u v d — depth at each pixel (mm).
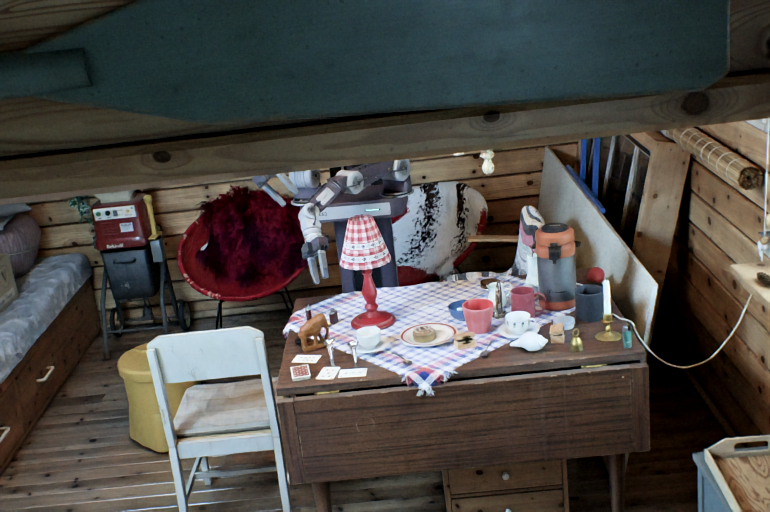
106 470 4241
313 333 3323
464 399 3055
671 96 724
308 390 3092
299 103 699
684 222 4235
